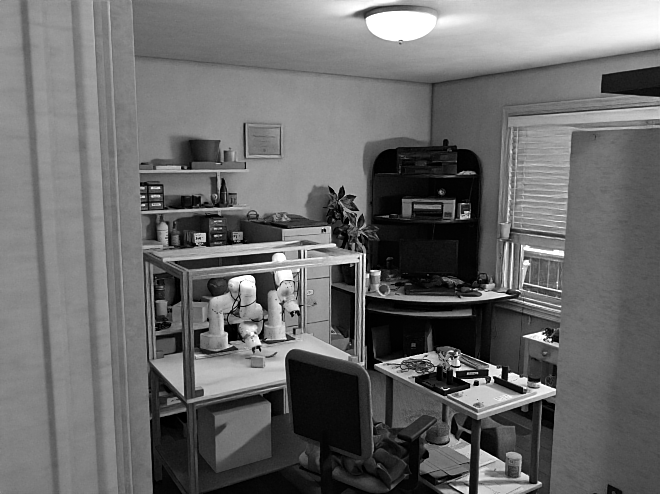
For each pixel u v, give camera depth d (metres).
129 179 0.410
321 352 3.307
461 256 5.022
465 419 3.546
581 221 1.134
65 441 0.294
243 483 3.290
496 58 3.960
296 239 3.948
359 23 2.952
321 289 4.104
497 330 4.854
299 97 4.600
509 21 2.896
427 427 2.504
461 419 3.522
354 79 4.847
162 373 2.975
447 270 4.883
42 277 0.280
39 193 0.274
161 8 2.671
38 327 0.283
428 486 3.184
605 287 1.102
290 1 2.543
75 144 0.284
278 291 3.137
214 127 4.266
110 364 0.306
